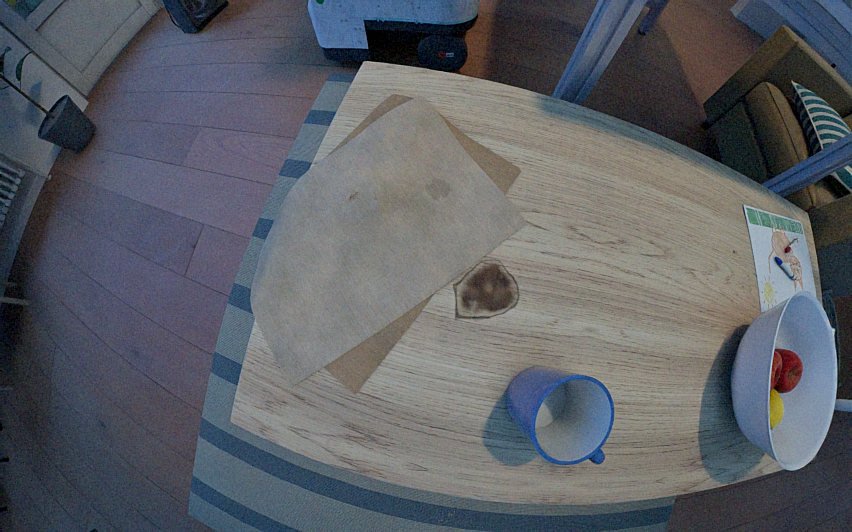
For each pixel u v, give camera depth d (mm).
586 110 427
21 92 543
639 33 1201
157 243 790
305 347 307
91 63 1032
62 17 714
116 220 816
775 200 388
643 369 299
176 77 1063
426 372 304
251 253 784
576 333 317
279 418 280
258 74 1031
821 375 193
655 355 304
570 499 249
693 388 285
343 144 390
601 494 248
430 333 318
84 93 1061
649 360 302
